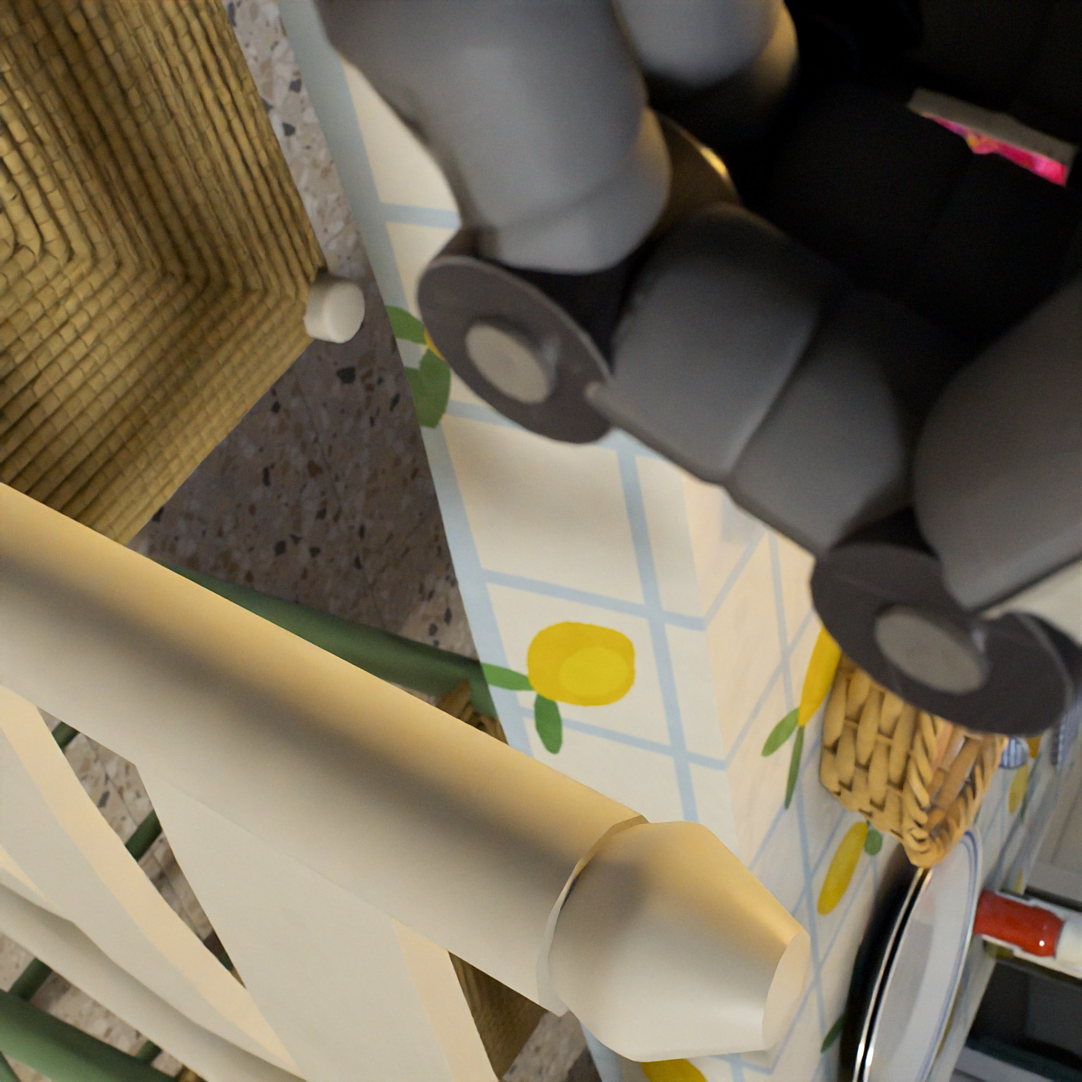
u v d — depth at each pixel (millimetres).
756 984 200
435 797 221
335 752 230
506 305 71
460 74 62
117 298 776
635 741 795
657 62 74
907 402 67
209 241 819
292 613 1272
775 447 68
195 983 459
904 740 863
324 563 1746
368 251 644
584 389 72
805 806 910
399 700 239
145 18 744
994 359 62
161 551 1511
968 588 64
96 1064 1016
